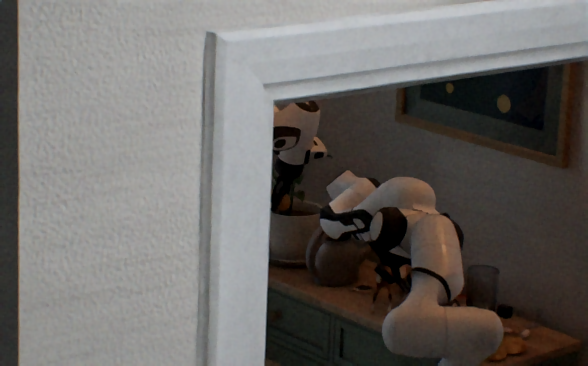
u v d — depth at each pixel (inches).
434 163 186.16
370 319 175.87
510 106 175.63
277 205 175.98
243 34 48.04
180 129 47.98
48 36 44.40
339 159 198.14
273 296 188.71
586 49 58.41
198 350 50.25
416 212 150.88
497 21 54.76
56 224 45.89
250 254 50.00
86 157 46.05
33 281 45.81
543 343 170.94
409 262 169.52
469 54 54.34
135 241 47.81
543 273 176.09
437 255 144.02
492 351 140.69
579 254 171.98
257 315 50.99
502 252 180.16
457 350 139.93
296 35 49.22
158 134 47.50
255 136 49.12
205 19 47.70
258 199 49.79
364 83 51.79
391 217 149.14
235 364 50.51
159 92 47.20
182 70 47.56
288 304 186.86
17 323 45.87
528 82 173.28
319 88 50.60
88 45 45.29
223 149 48.37
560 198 172.89
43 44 44.35
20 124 44.43
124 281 47.86
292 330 187.41
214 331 49.76
